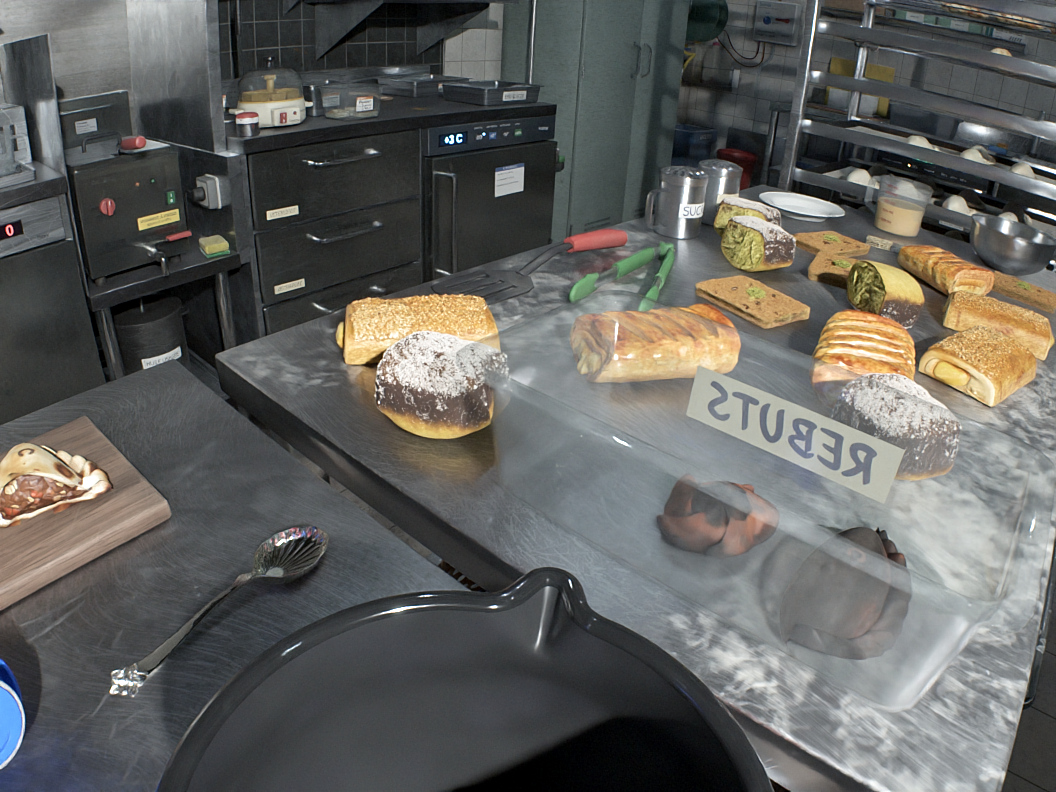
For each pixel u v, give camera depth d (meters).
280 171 1.735
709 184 1.032
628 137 3.320
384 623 0.198
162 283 1.585
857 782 0.278
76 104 1.528
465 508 0.433
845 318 0.639
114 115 1.625
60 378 1.460
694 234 0.982
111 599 0.339
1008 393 0.607
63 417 0.488
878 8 3.282
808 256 0.962
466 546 0.418
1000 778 0.270
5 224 1.236
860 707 0.311
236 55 2.158
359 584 0.370
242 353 0.598
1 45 1.496
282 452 0.471
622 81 3.108
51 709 0.273
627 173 3.433
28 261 1.303
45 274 1.346
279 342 0.620
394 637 0.203
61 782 0.242
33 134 1.446
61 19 1.646
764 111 4.233
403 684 0.224
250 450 0.471
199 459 0.457
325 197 1.880
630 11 2.947
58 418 0.487
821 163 3.794
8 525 0.355
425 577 0.378
